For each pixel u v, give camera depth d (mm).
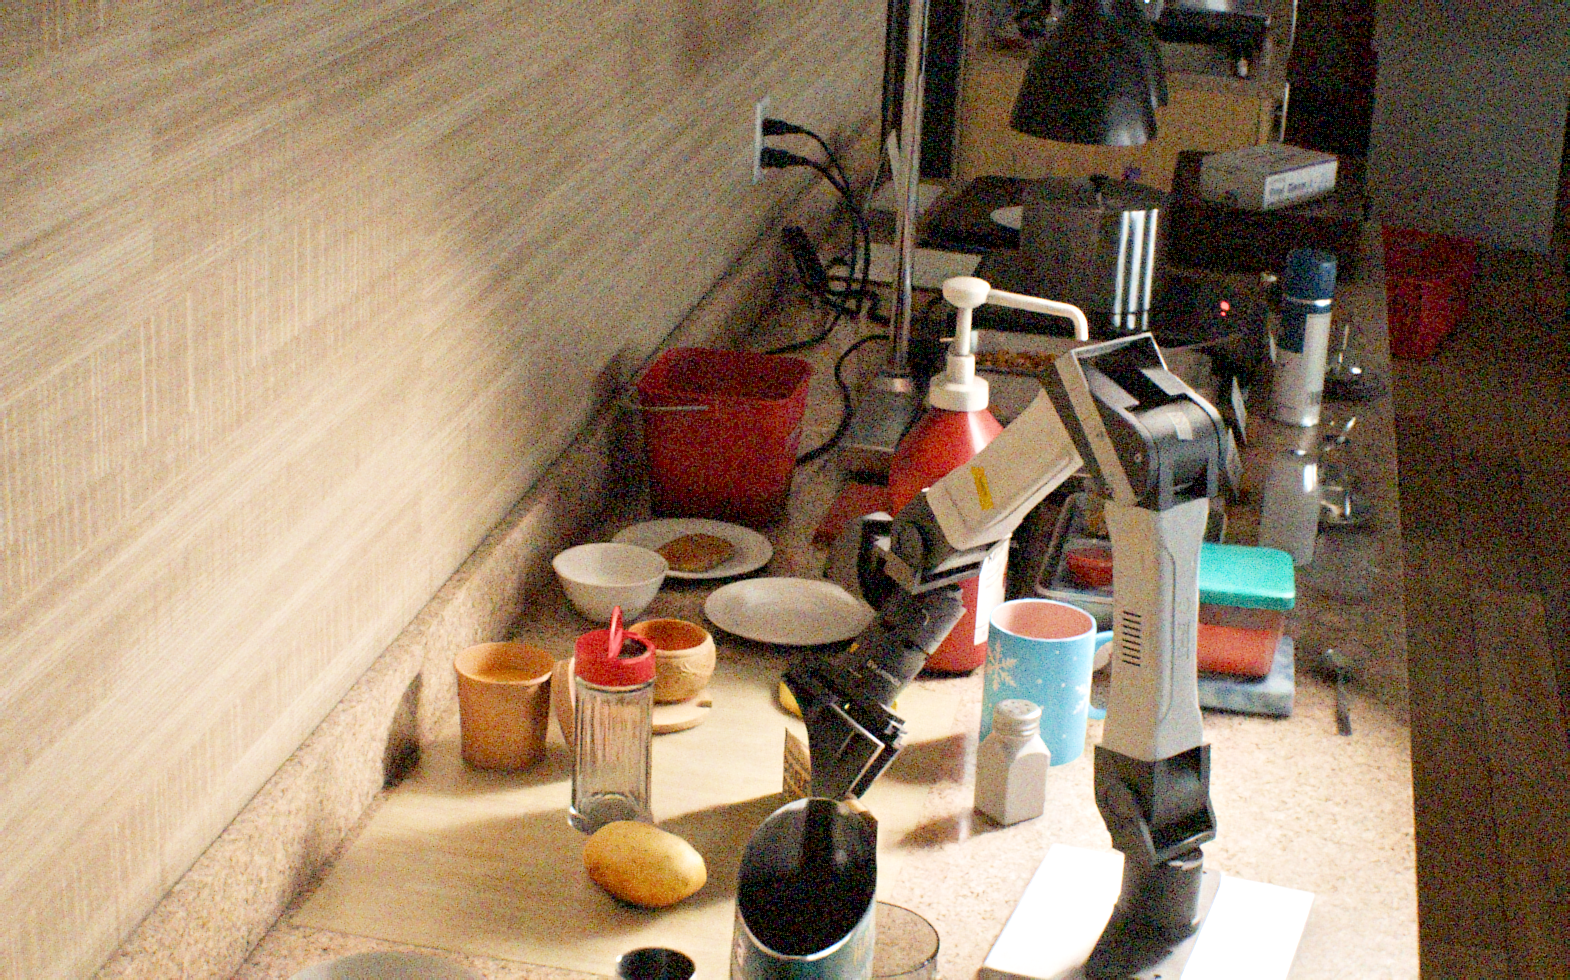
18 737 1565
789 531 2854
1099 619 2630
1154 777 1951
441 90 2223
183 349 1750
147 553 1729
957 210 4280
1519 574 5434
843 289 3803
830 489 2988
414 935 1986
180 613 1796
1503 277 7833
